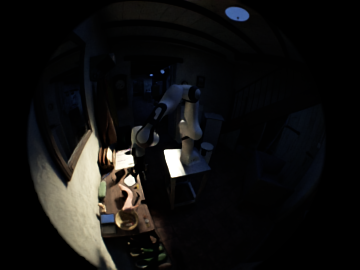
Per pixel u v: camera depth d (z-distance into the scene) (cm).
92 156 66.9
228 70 253.5
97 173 68.8
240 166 203.4
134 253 50.4
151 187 157.3
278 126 178.1
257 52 99.1
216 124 207.5
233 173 186.5
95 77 74.9
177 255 64.4
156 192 149.9
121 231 39.6
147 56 160.3
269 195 80.5
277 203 74.4
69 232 11.7
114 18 45.0
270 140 206.8
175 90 56.2
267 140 215.9
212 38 110.1
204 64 217.7
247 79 229.8
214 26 76.2
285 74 116.5
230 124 246.5
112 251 30.1
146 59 163.7
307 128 70.8
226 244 73.3
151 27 88.7
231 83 282.7
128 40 120.7
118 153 104.5
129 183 73.1
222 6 31.7
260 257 28.9
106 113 87.2
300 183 73.6
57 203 14.6
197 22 74.1
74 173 35.7
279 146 132.6
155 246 73.6
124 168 87.3
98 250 19.8
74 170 36.5
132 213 51.4
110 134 99.0
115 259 25.4
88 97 65.9
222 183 166.7
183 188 159.4
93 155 69.5
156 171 189.7
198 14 55.7
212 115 222.7
